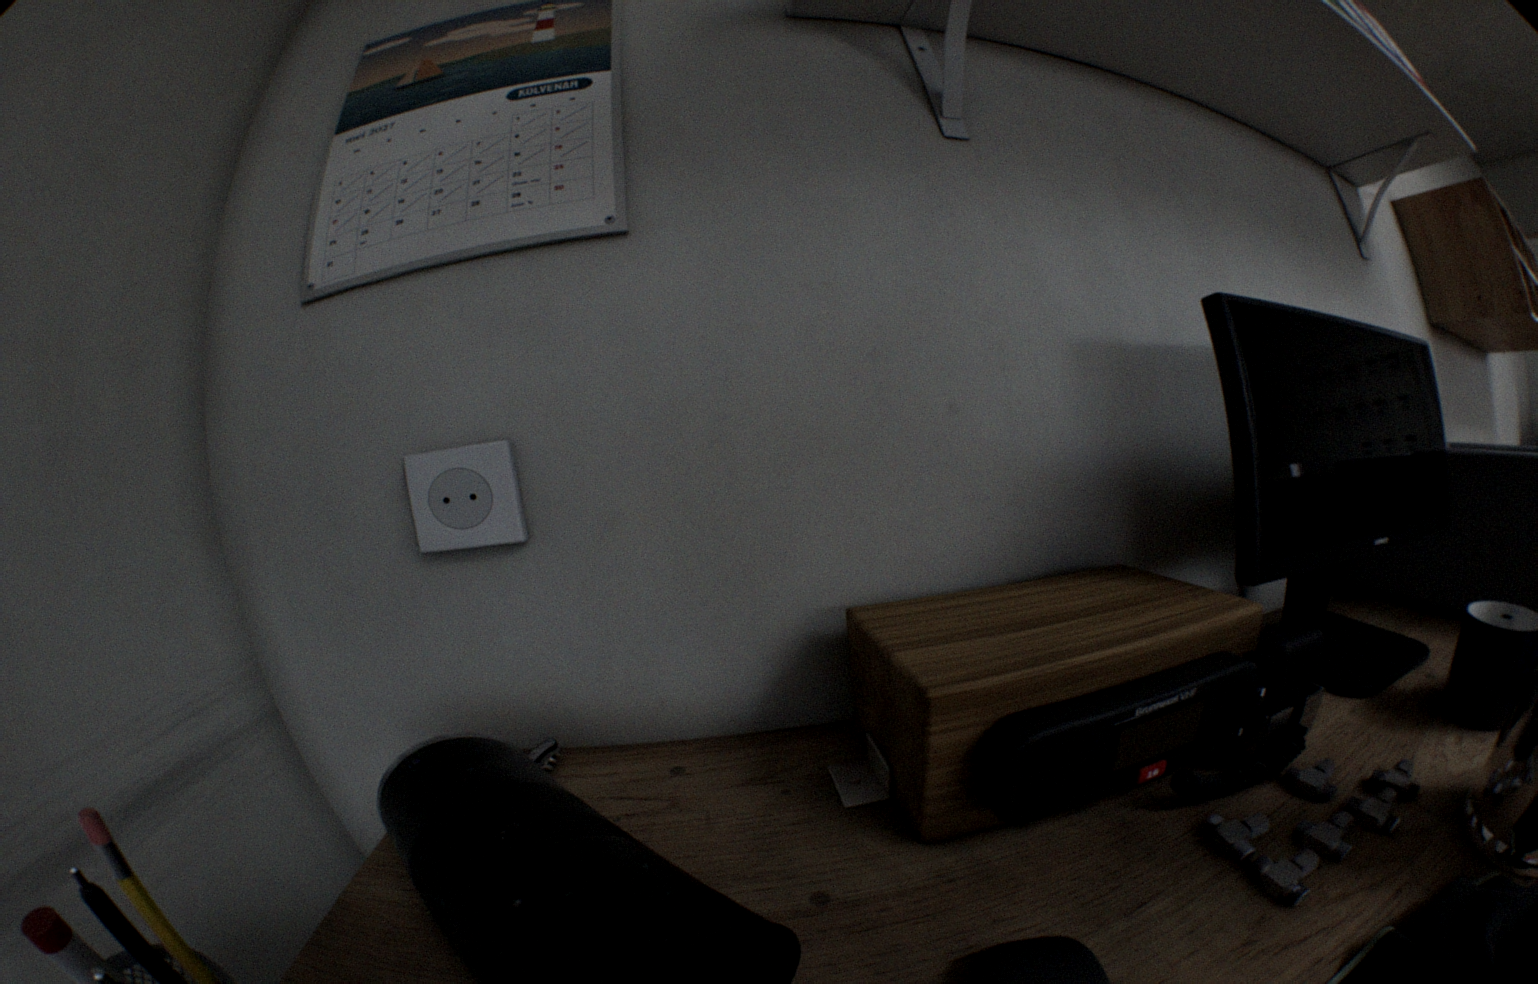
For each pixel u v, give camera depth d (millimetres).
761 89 324
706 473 371
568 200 321
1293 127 318
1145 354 390
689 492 372
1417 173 406
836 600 394
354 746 375
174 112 157
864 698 342
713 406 364
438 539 346
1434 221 328
